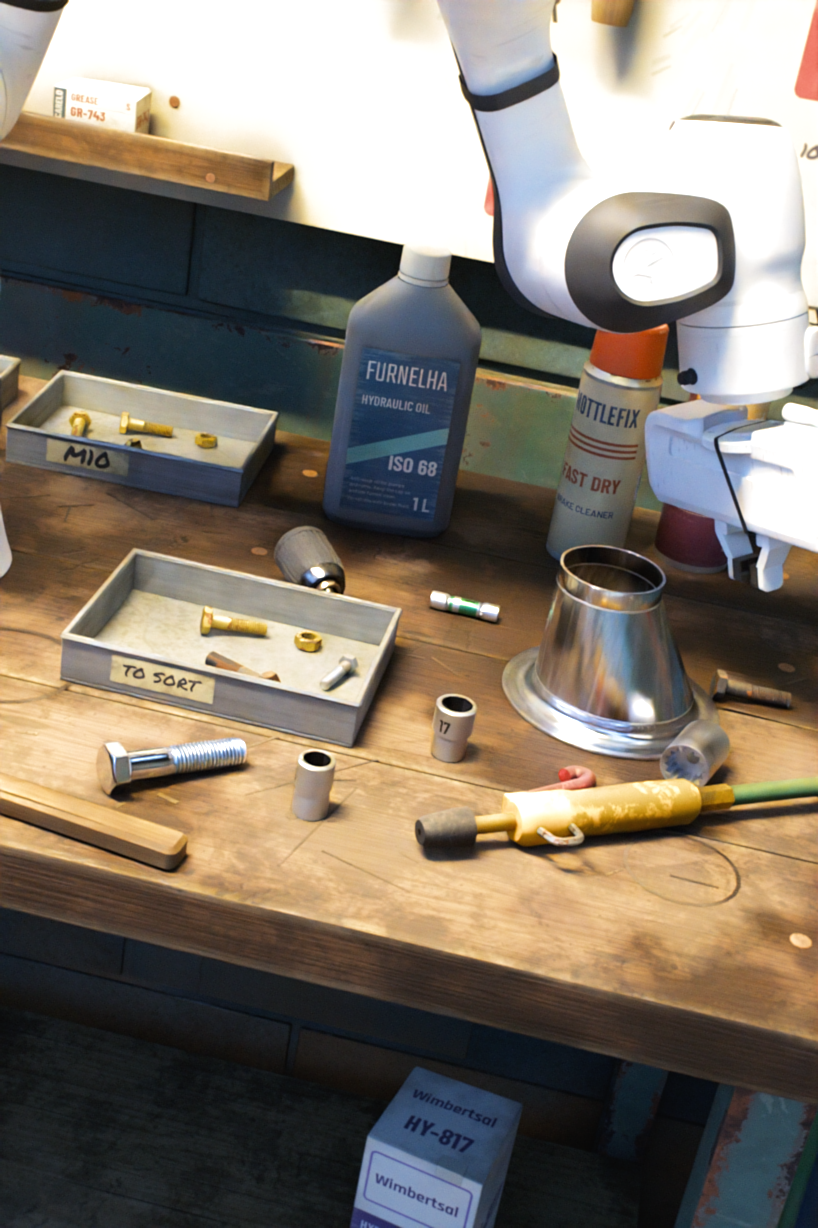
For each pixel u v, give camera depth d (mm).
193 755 1010
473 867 983
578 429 1338
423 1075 1535
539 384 1498
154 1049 1789
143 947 1859
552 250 1065
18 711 1056
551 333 1474
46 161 1451
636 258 1035
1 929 1883
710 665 1258
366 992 932
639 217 1029
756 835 1061
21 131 1358
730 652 1283
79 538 1283
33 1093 1707
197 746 1016
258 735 1075
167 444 1465
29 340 1553
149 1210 1597
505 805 1021
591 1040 919
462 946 916
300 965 932
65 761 1014
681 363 1128
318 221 1431
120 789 986
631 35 1322
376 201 1415
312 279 1492
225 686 1075
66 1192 1601
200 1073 1768
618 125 1353
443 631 1240
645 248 1034
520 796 1004
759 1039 898
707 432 1159
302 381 1522
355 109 1385
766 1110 967
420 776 1061
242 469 1362
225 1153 1675
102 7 1386
